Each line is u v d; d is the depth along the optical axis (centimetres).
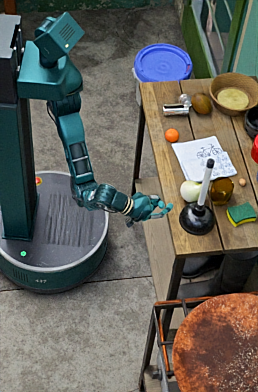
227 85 281.5
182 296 287.9
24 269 288.7
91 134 365.7
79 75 233.1
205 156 258.7
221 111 272.3
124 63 399.8
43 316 301.1
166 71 363.6
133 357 292.3
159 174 253.0
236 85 281.5
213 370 213.0
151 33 417.0
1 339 293.5
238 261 264.8
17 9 418.4
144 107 273.0
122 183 347.4
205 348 217.2
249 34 294.8
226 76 278.9
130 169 353.1
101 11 426.5
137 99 379.6
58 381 284.0
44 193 310.0
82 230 299.4
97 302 306.8
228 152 261.3
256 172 256.3
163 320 276.2
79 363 289.3
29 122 264.9
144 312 305.3
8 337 294.3
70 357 290.6
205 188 225.2
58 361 289.2
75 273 295.1
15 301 304.6
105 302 307.1
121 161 355.9
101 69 395.7
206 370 212.9
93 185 247.7
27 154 266.8
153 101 274.9
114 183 347.1
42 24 216.3
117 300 308.0
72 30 216.6
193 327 220.4
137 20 423.5
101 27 417.5
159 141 262.5
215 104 272.1
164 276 298.7
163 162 256.4
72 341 295.0
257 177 252.1
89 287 311.1
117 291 310.7
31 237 294.8
